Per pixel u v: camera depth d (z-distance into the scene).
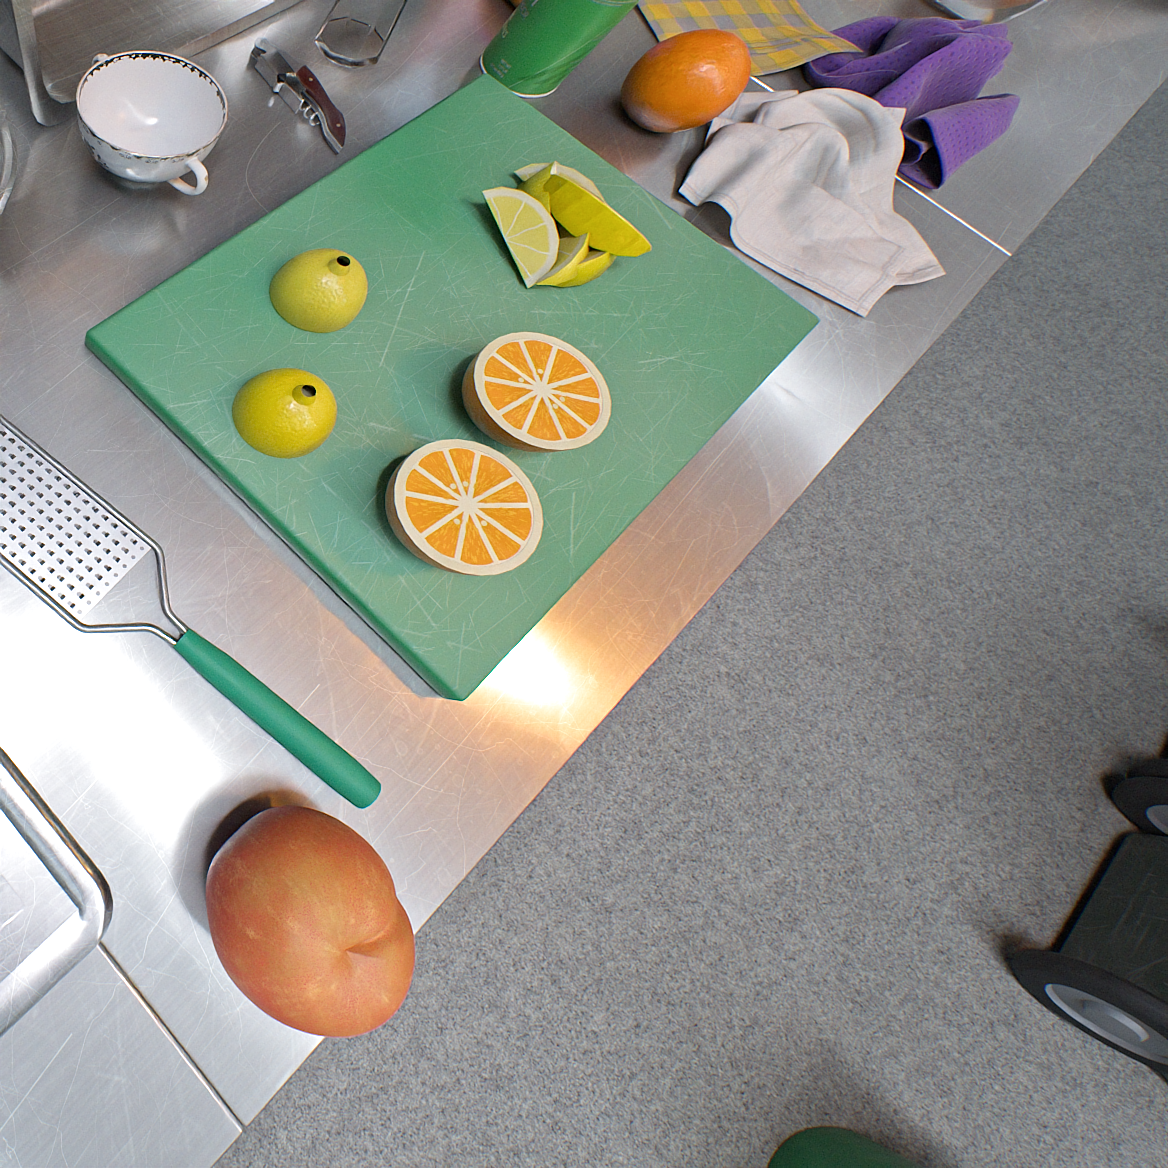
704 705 1.266
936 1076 1.087
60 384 0.409
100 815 0.329
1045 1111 1.084
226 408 0.391
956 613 1.380
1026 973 1.115
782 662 1.309
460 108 0.495
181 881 0.322
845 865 1.188
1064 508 1.494
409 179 0.466
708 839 1.183
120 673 0.353
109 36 0.506
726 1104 1.048
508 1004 1.069
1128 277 1.766
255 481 0.377
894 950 1.147
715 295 0.454
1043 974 1.090
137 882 0.320
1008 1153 1.059
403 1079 1.022
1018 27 0.626
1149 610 1.423
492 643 0.357
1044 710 1.323
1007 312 1.685
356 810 0.340
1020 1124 1.074
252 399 0.370
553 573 0.373
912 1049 1.097
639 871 1.155
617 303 0.444
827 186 0.501
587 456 0.402
